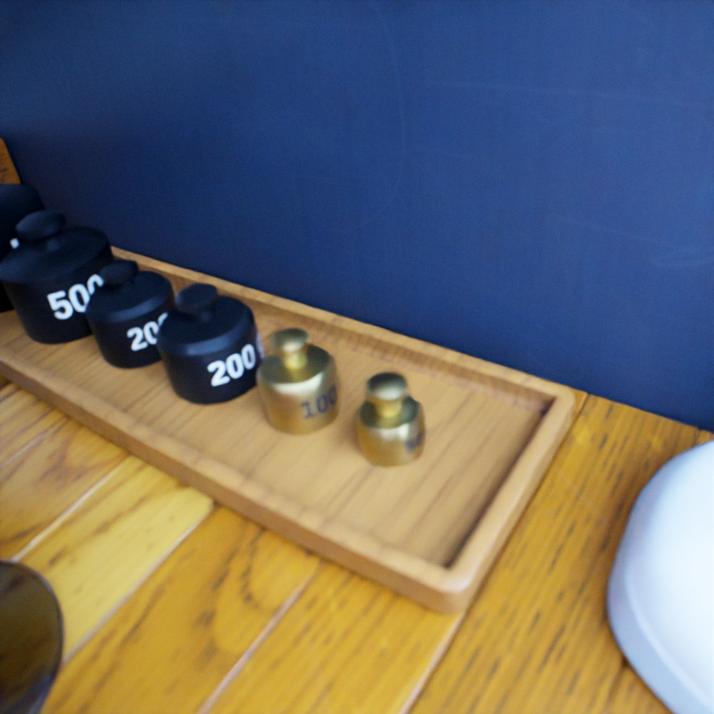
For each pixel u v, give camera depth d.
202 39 0.212
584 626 0.159
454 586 0.150
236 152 0.240
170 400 0.211
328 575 0.168
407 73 0.188
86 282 0.229
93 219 0.319
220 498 0.180
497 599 0.165
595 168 0.182
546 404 0.213
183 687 0.139
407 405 0.190
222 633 0.151
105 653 0.143
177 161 0.259
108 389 0.215
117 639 0.147
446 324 0.248
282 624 0.155
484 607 0.163
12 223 0.240
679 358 0.209
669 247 0.187
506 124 0.185
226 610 0.157
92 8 0.224
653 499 0.171
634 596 0.152
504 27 0.166
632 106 0.165
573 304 0.216
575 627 0.159
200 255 0.293
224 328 0.201
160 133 0.253
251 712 0.136
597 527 0.185
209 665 0.144
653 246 0.189
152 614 0.154
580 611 0.162
